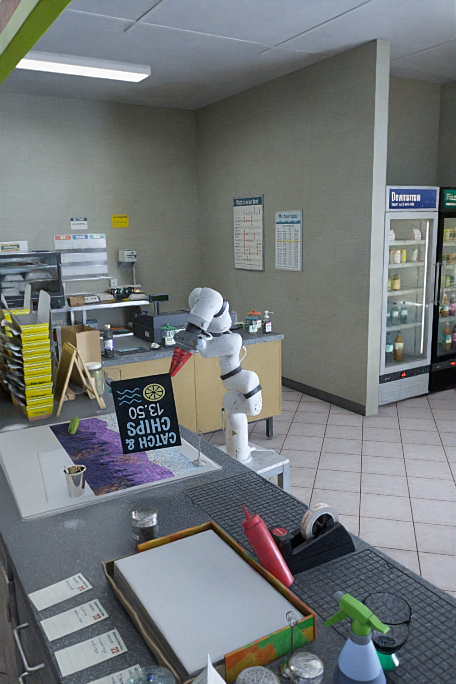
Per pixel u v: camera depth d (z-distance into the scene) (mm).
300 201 5385
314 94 5033
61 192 6189
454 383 5687
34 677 1441
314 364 5516
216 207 6726
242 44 4415
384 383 5140
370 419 4908
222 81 5533
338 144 4855
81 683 1044
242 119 6036
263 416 4370
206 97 6204
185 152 6892
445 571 2759
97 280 6567
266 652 1069
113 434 2277
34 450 2135
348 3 3641
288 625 1094
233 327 4542
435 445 4310
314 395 5558
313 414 5072
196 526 1463
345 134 4770
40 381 2476
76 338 2933
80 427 2368
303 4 3640
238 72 5221
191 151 6932
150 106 6564
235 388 2314
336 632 1157
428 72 5387
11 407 2685
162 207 6850
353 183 4762
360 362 4963
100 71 4791
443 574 2736
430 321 5329
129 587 1255
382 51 4405
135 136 6528
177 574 1287
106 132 6343
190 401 3994
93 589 1315
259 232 6005
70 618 1217
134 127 6504
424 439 4429
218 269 6870
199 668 1012
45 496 1764
